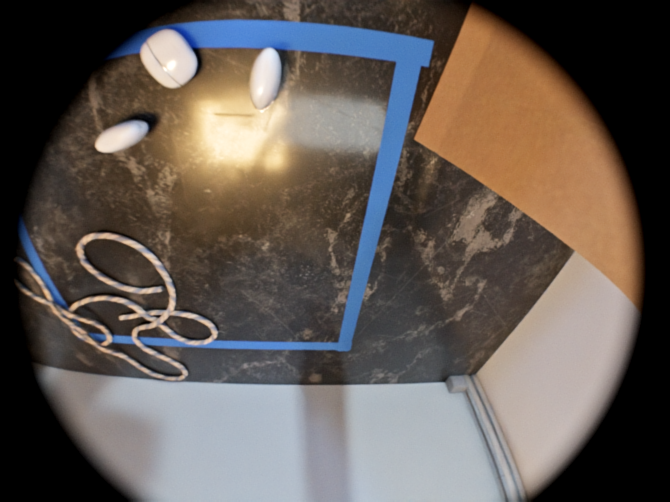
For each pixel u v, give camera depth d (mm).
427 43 251
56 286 432
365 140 316
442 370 686
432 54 259
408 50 256
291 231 392
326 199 363
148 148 303
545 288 507
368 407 658
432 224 398
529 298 523
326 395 673
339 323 535
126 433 533
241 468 519
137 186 332
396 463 557
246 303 483
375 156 329
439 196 369
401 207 377
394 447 585
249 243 401
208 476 497
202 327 520
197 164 322
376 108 294
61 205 336
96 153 299
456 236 414
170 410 594
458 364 672
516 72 181
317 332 549
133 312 484
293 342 567
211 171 329
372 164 336
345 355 610
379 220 388
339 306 502
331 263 435
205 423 583
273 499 480
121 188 332
